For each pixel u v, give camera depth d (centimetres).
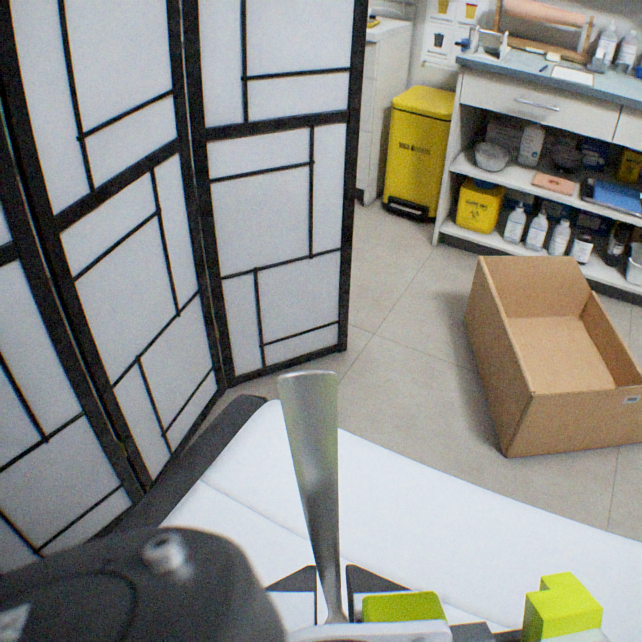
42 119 67.1
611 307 203.9
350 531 37.9
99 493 100.1
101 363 90.9
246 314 141.5
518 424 131.9
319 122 121.8
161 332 111.2
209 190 115.2
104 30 74.6
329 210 138.4
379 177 257.8
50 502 87.9
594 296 186.4
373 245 226.1
